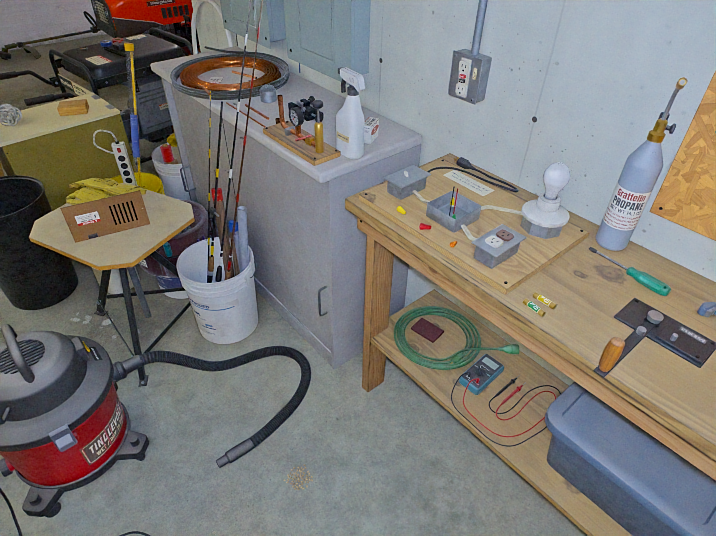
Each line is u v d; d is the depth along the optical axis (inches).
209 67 81.16
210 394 76.47
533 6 47.16
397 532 61.40
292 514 62.86
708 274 44.87
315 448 69.85
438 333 69.42
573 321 40.46
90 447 59.62
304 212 66.41
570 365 40.53
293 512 63.05
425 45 59.06
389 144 62.23
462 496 64.96
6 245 79.61
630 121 44.65
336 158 59.18
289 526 61.74
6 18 196.82
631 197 43.94
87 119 91.09
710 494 44.48
